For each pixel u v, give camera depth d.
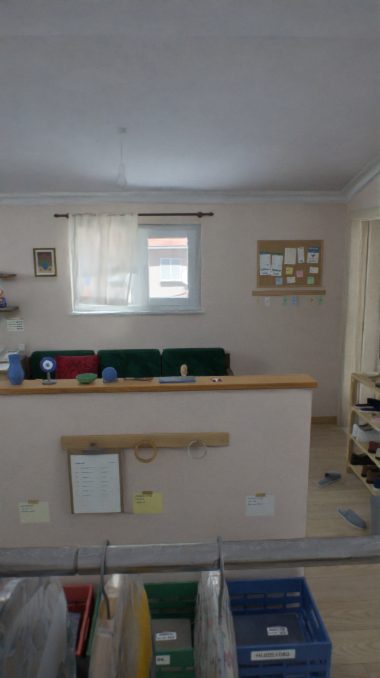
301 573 2.308
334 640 2.231
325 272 4.648
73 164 3.694
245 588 2.256
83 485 2.133
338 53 2.384
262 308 4.689
